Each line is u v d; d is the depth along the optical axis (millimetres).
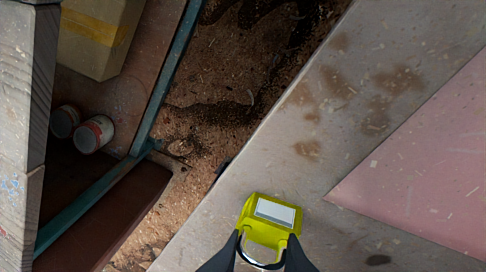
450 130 133
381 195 167
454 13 114
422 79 131
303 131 178
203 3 593
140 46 714
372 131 155
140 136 877
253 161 209
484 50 114
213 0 678
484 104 121
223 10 679
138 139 888
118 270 1641
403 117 143
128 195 907
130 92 807
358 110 154
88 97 916
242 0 644
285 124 183
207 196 254
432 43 123
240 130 805
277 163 199
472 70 119
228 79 758
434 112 134
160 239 1275
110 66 716
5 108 295
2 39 243
